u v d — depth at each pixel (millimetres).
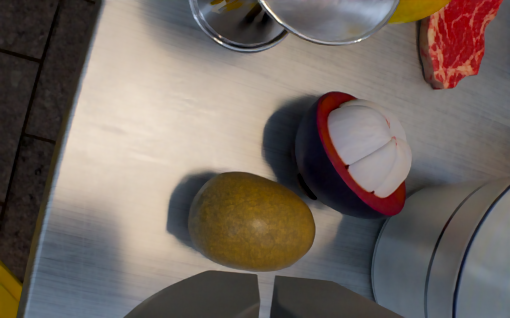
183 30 275
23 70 829
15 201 833
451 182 316
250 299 130
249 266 251
